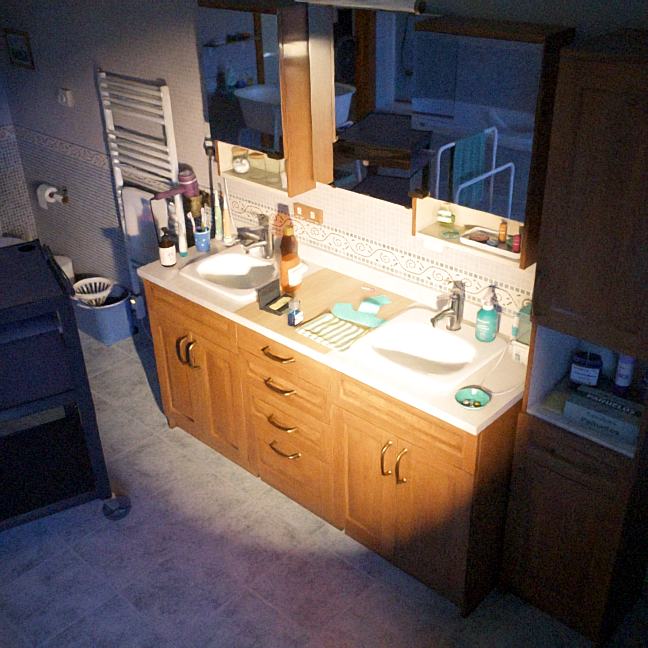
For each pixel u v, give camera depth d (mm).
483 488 2511
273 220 3452
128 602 2882
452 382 2492
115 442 3716
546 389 2505
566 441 2358
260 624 2777
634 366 2385
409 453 2602
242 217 3598
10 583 2980
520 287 2676
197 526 3212
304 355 2797
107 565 3043
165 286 3245
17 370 3035
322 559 3033
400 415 2563
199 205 3653
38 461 3302
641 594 2819
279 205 3386
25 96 4592
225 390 3270
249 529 3187
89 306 4392
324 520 3213
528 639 2686
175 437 3734
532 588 2703
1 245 4650
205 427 3509
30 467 3270
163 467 3545
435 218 2778
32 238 5189
